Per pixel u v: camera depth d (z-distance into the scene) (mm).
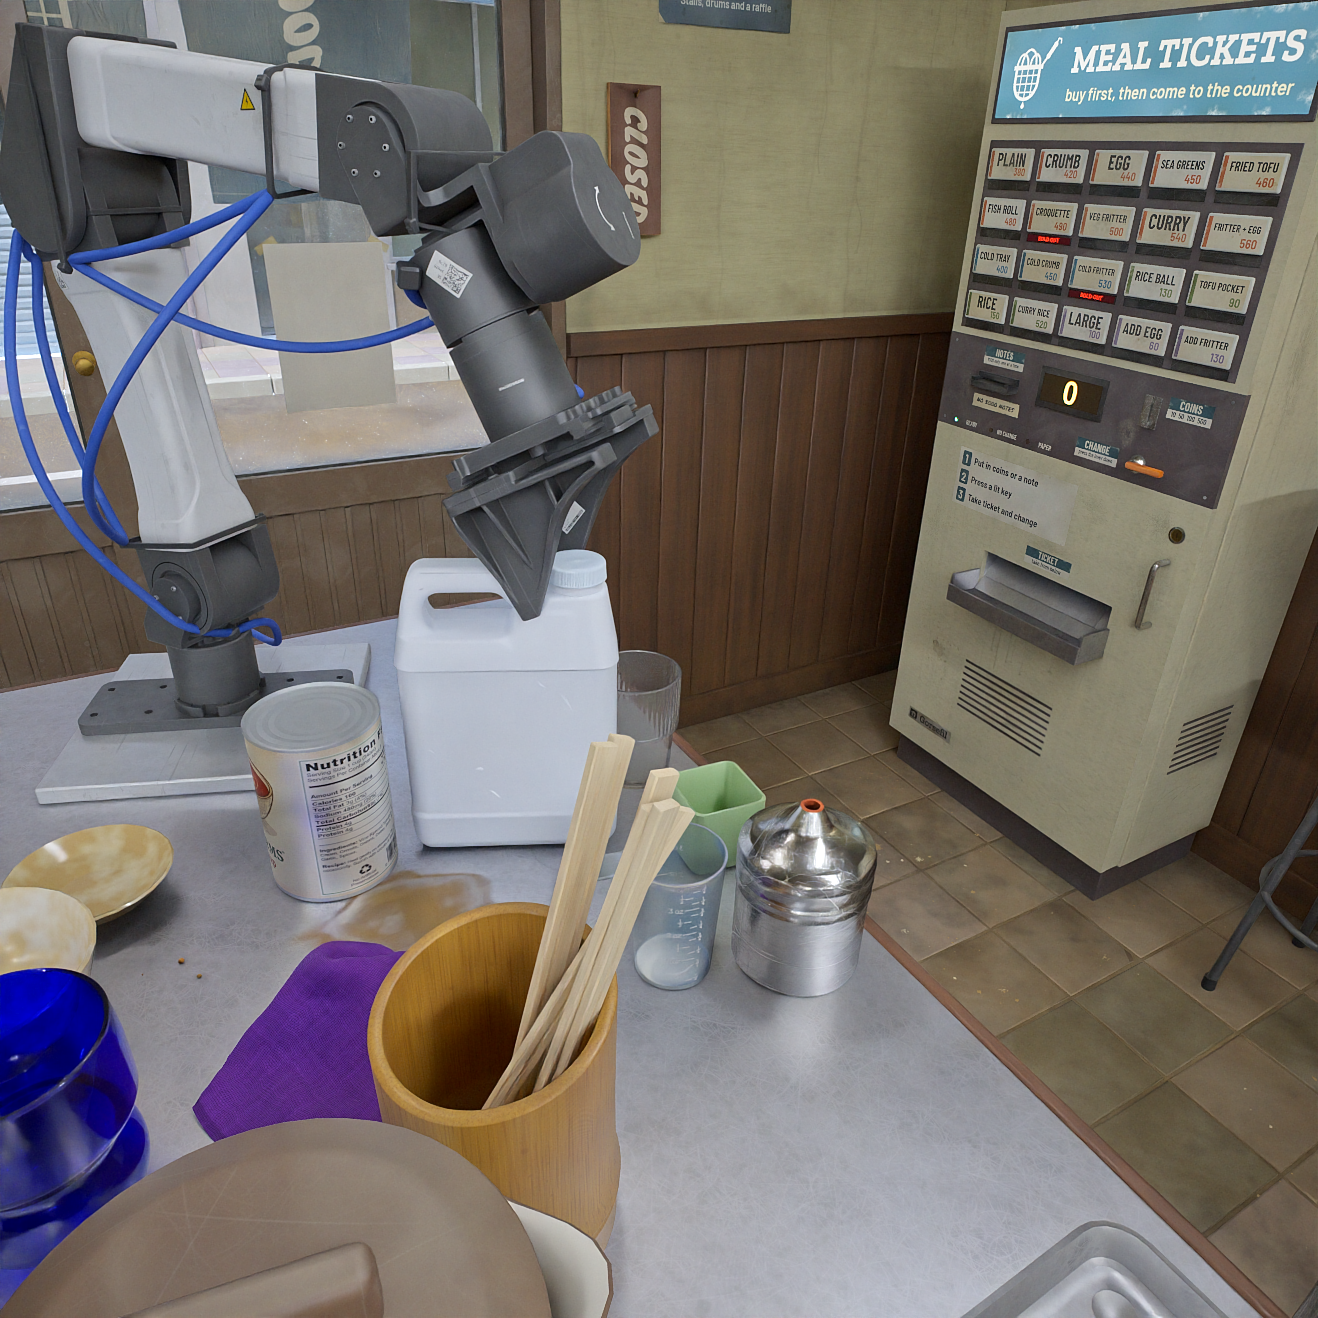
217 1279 191
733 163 1945
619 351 1977
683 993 538
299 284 1721
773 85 1916
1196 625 1676
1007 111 1718
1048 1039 1654
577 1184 364
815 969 527
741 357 2149
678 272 1987
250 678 751
